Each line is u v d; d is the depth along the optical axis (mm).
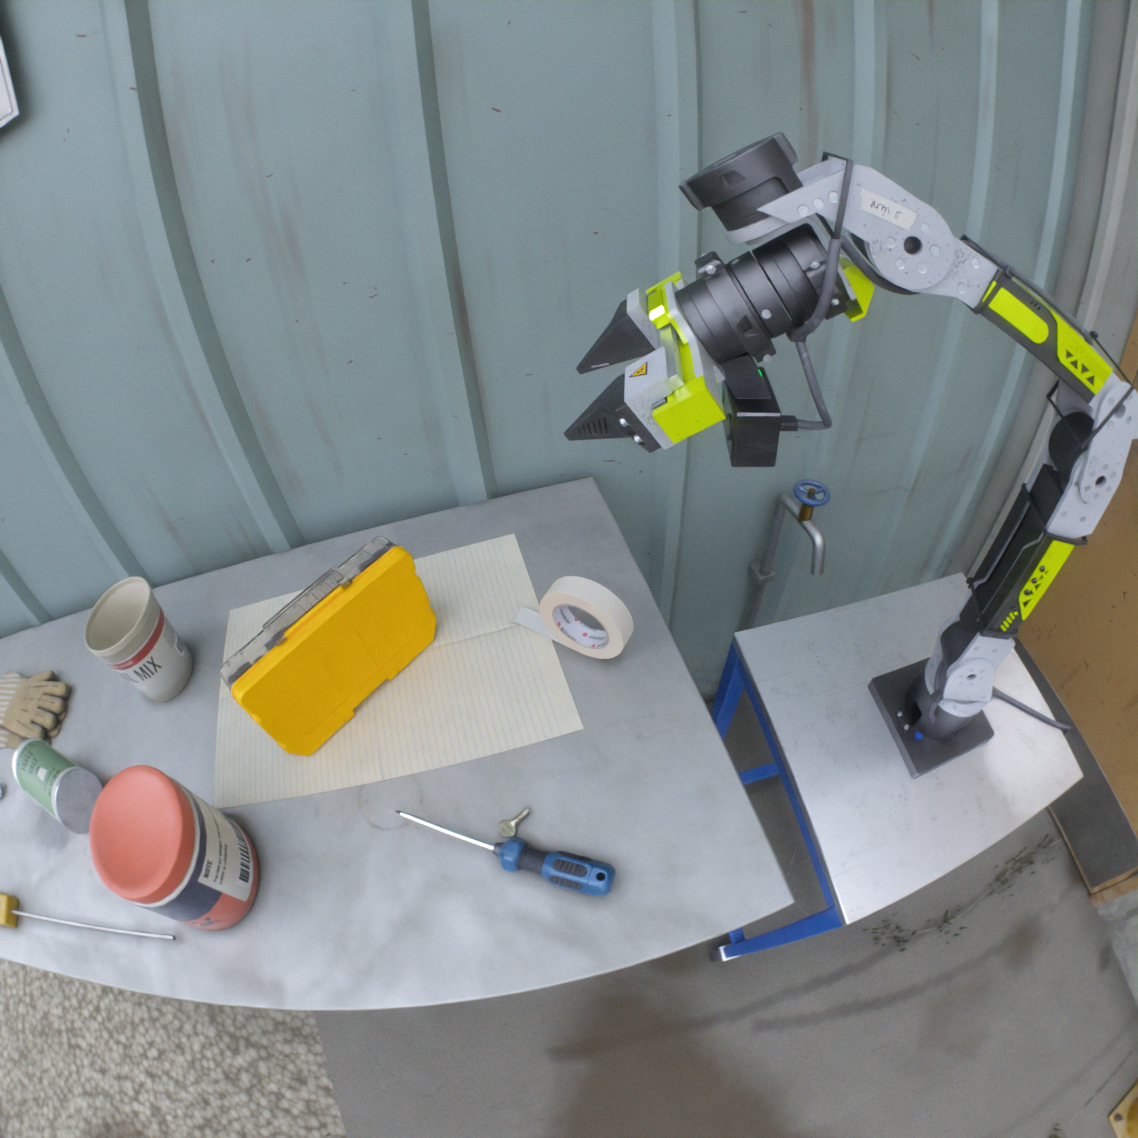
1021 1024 598
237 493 666
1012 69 408
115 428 527
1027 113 471
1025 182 581
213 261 452
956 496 1183
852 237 272
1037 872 897
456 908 396
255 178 407
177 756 491
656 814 455
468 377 650
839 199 222
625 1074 760
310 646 458
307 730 486
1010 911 848
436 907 396
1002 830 437
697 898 394
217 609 654
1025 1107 414
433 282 547
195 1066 630
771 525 989
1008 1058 541
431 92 401
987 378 917
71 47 179
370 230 499
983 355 867
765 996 865
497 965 358
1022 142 518
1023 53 379
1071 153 506
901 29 386
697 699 538
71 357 435
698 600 1132
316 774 488
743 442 354
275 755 501
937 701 479
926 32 384
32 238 307
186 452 595
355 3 298
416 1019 858
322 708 495
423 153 439
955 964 799
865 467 997
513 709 542
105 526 599
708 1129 628
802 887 1048
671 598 1062
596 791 475
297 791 473
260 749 505
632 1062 782
